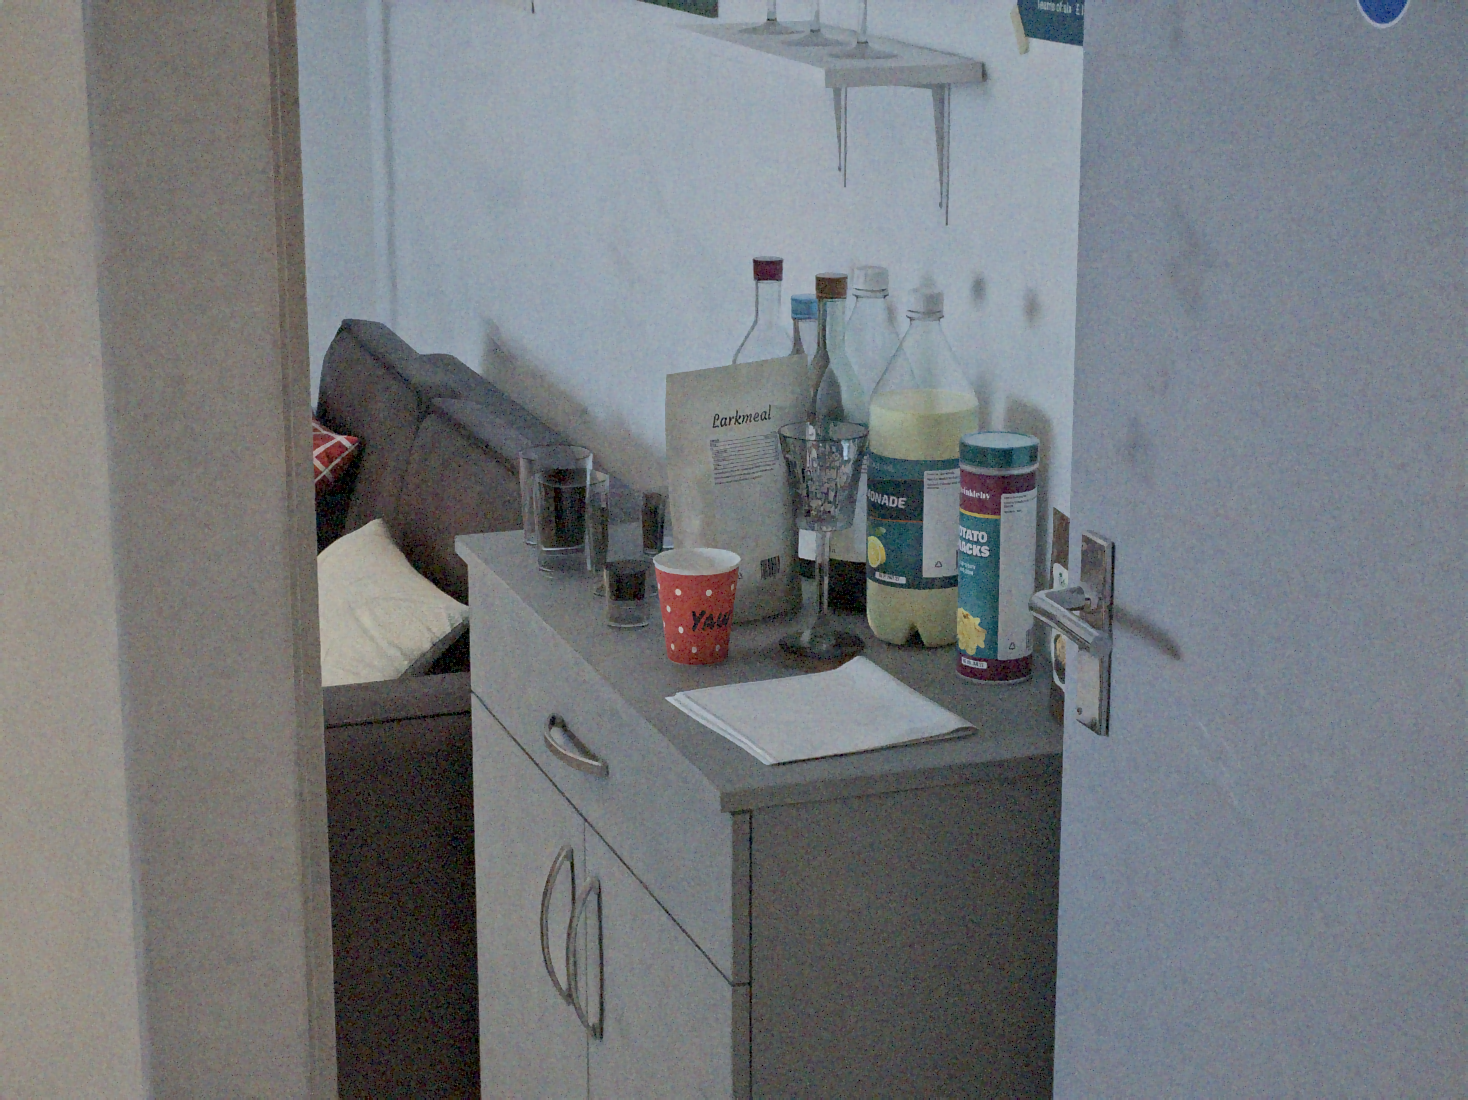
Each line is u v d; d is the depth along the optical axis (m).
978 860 2.529
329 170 5.302
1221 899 2.160
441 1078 3.437
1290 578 2.026
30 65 1.094
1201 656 2.156
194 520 1.139
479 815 3.257
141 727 1.152
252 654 1.160
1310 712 2.016
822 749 2.517
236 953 1.188
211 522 1.142
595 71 4.011
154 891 1.170
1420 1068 1.924
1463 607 1.830
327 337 5.374
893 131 3.061
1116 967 2.334
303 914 1.209
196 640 1.151
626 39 3.872
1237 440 2.078
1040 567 2.818
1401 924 1.930
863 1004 2.526
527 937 3.107
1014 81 2.779
